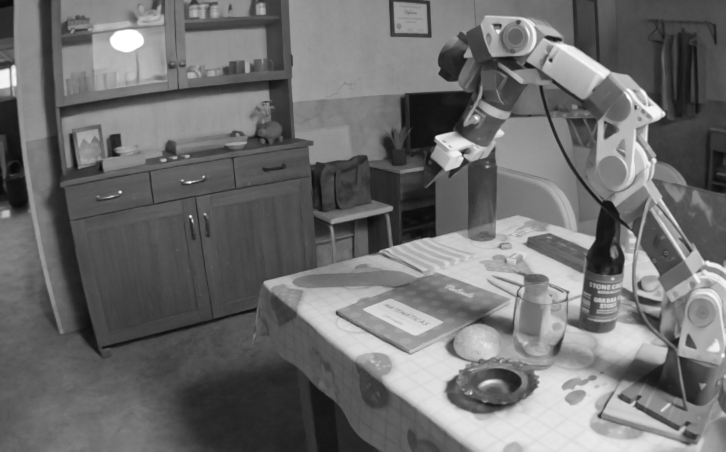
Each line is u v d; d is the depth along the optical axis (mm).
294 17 2730
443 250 1158
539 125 2285
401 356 744
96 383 1953
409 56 3201
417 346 752
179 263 2261
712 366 497
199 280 2324
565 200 1593
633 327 763
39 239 2227
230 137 2444
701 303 500
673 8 3830
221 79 2312
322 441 1057
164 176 2134
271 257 2513
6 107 6275
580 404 592
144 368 2095
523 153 2187
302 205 2538
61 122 2157
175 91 2467
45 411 1715
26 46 1987
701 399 510
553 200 1606
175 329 2462
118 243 2084
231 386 1981
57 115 1942
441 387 661
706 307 496
